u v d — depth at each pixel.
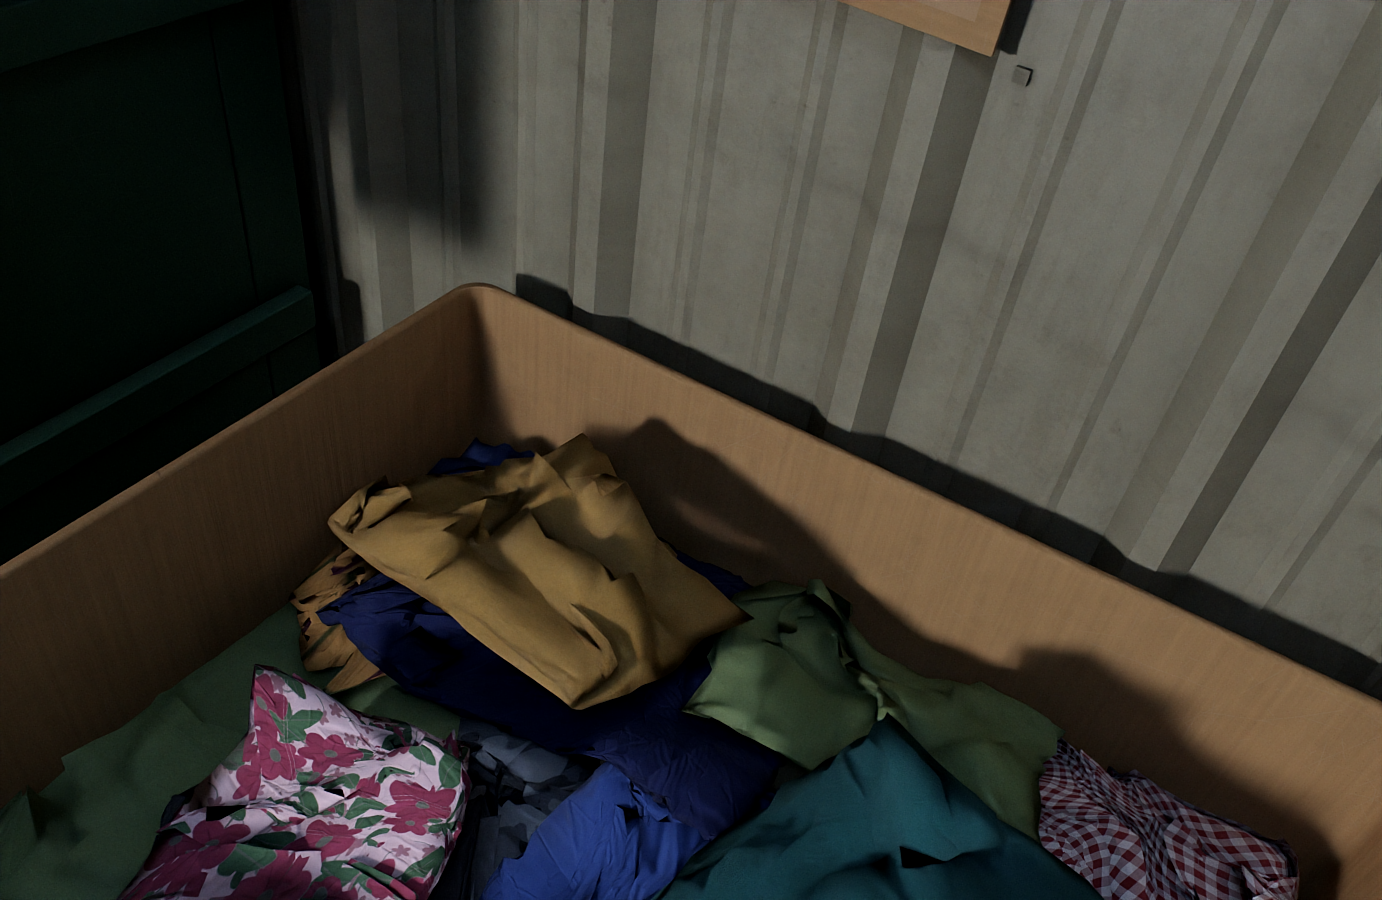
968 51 0.843
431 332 1.144
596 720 0.902
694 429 1.121
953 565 1.038
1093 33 0.806
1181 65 0.791
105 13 0.965
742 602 1.064
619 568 0.960
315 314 1.487
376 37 1.147
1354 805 0.947
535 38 1.064
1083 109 0.840
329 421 1.064
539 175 1.154
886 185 0.927
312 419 1.041
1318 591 0.953
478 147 1.177
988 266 0.950
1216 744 0.989
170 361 1.207
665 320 1.172
